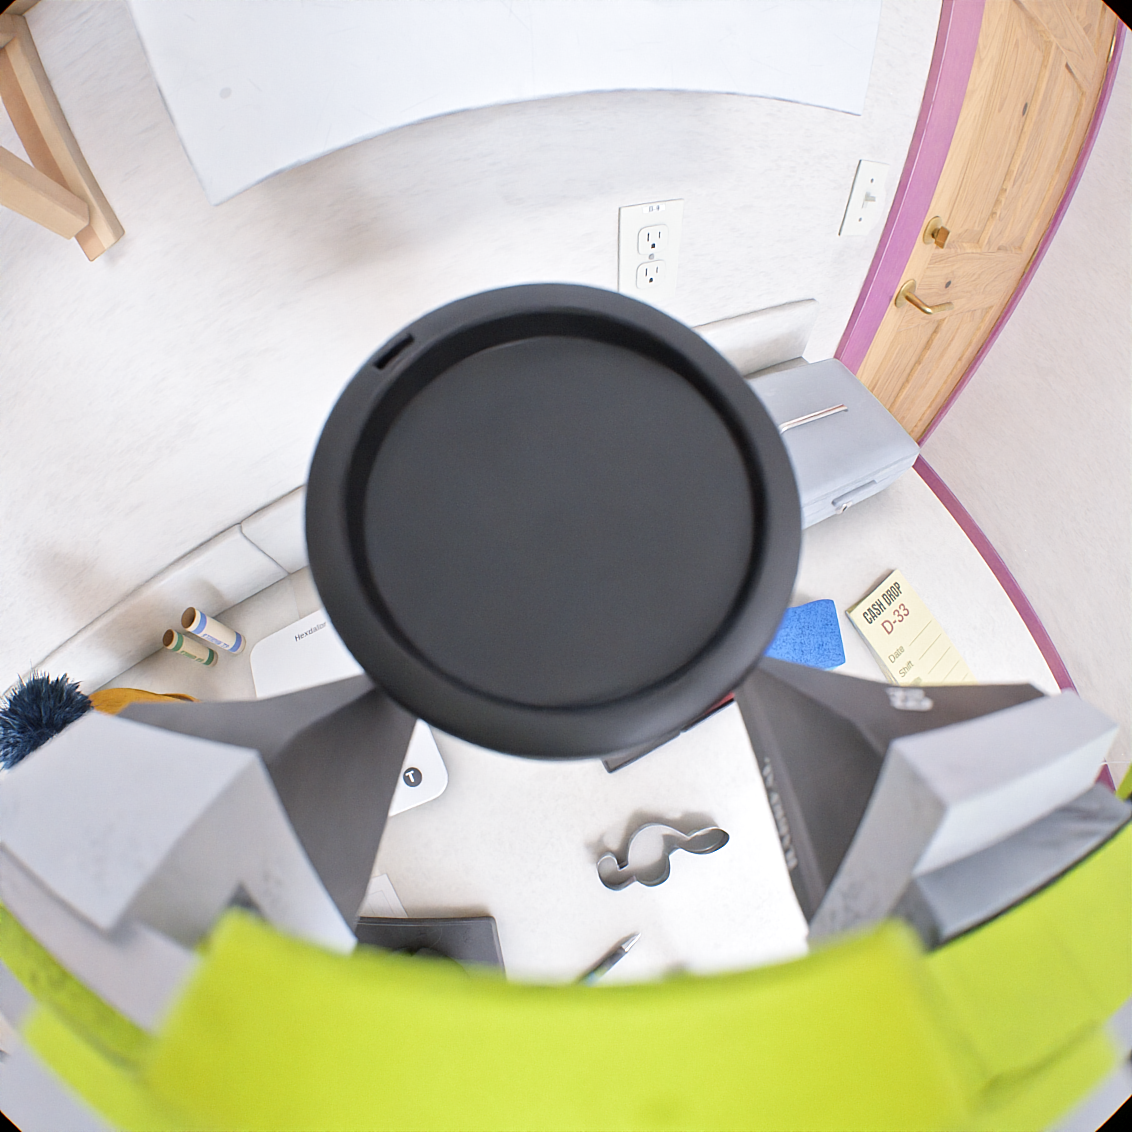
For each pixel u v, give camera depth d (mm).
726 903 306
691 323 474
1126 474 635
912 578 422
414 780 355
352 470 69
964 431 1231
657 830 342
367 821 65
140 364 227
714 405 77
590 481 75
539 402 78
